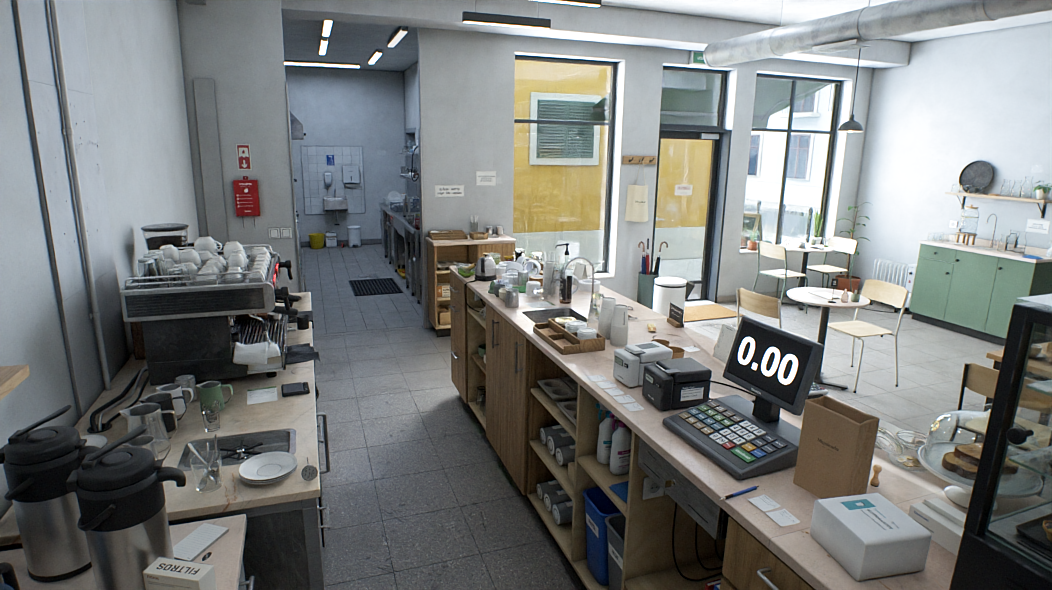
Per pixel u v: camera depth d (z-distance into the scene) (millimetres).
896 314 6981
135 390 2196
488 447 3756
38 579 1270
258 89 4439
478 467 3518
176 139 3914
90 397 2109
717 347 2526
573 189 9308
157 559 1180
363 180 10986
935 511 1364
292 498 1612
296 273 4833
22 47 1740
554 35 5704
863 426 1400
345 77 10491
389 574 2617
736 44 5142
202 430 1949
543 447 2908
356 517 3018
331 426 3994
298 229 6713
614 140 6583
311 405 2157
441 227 6002
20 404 1627
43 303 1818
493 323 3254
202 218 4508
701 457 1706
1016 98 5879
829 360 5402
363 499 3175
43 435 1266
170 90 3810
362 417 4136
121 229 2645
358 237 10949
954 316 6255
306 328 3037
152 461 1203
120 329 2497
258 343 2440
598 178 9410
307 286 7900
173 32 3988
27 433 1274
